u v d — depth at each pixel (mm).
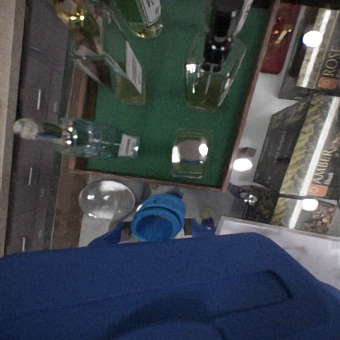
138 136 149
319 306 56
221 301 58
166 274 67
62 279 62
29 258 72
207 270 71
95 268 69
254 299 59
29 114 599
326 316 52
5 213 573
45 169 724
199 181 155
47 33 593
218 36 64
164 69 141
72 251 79
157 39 138
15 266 67
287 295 62
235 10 54
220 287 64
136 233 117
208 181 155
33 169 667
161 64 140
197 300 57
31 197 689
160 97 144
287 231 155
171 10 135
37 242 777
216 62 80
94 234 183
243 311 53
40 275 63
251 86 128
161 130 148
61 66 680
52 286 58
